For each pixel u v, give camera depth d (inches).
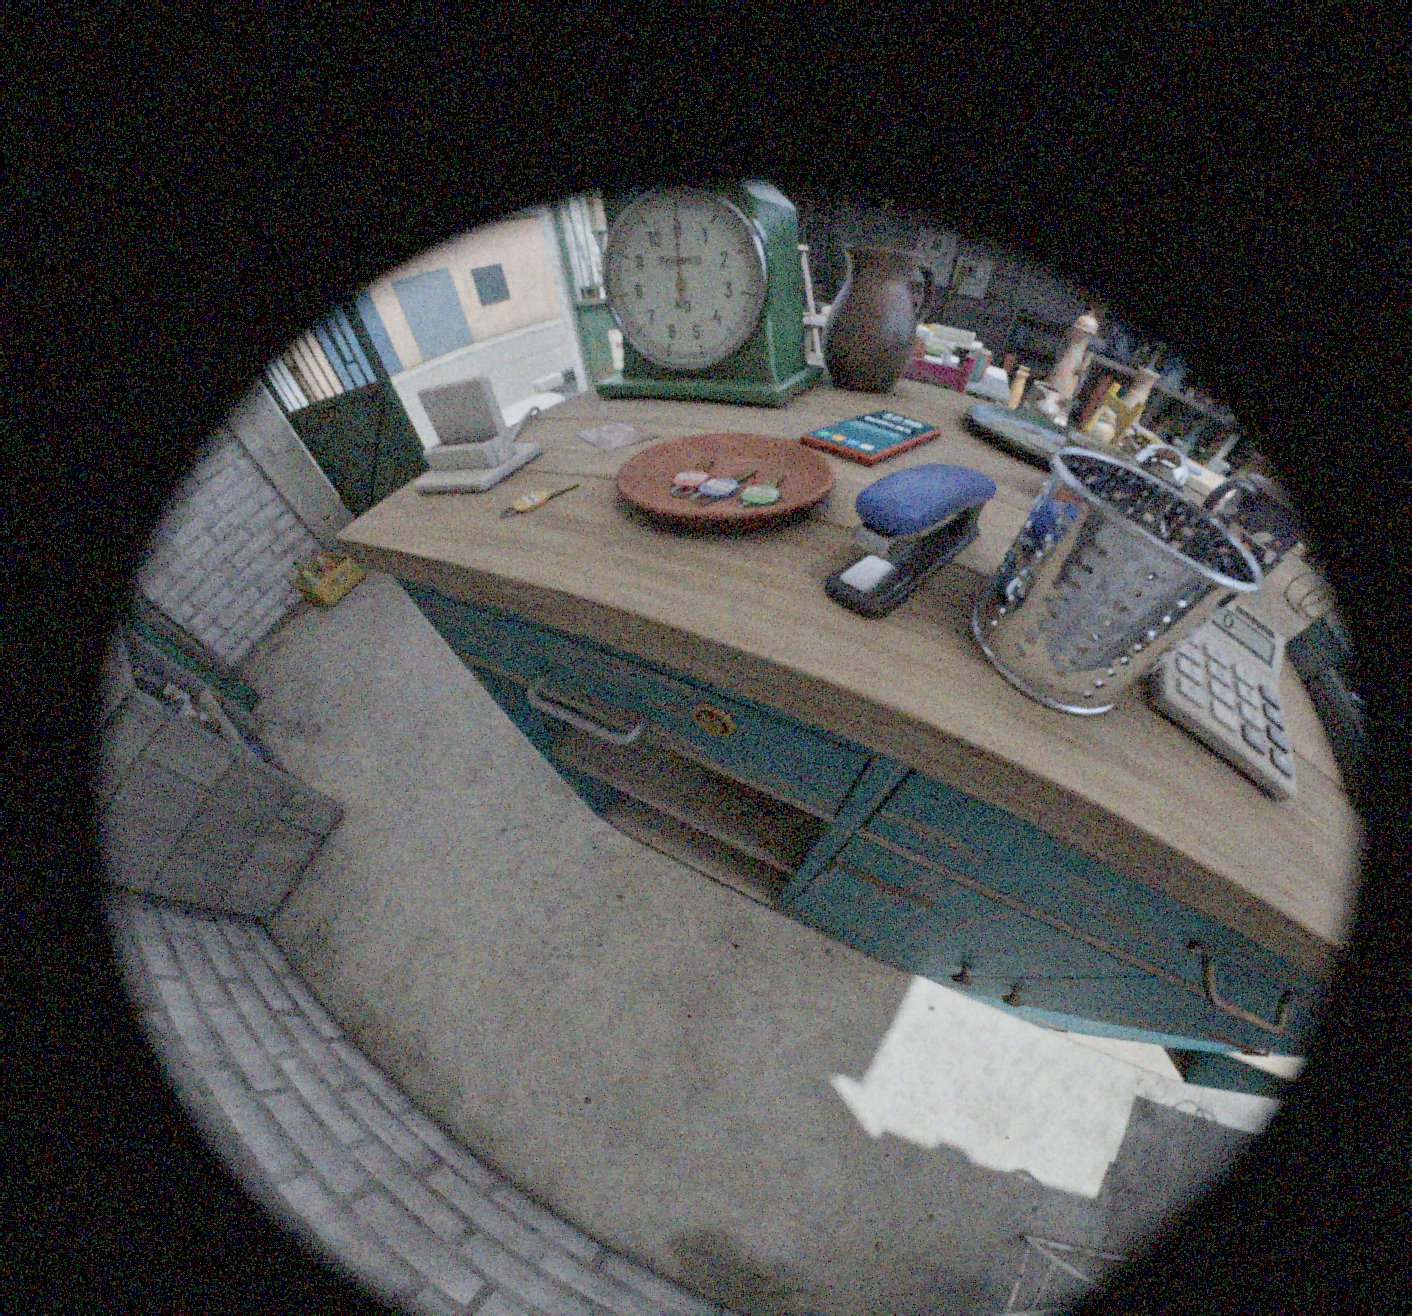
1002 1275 22.22
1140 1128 26.87
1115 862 6.64
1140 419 98.24
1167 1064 26.81
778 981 36.27
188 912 27.61
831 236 129.74
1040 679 6.25
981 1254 23.56
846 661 7.01
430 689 52.76
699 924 38.72
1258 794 5.70
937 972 28.14
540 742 26.33
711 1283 23.93
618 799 40.70
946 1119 29.92
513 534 9.36
